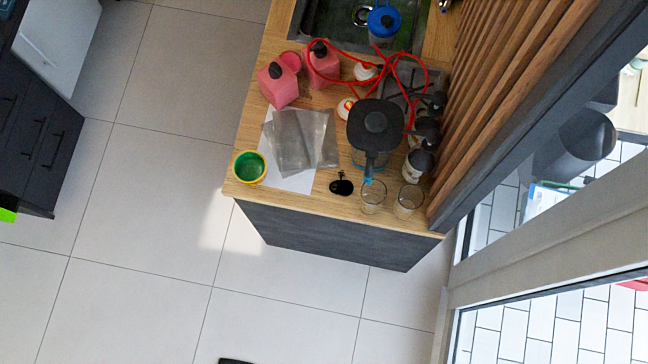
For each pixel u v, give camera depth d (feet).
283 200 5.152
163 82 8.620
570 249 3.710
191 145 8.349
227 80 8.616
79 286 7.829
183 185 8.191
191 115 8.474
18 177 6.894
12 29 6.089
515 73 2.719
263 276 7.836
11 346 7.630
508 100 2.674
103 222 8.061
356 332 7.626
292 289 7.785
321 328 7.645
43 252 7.959
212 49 8.756
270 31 5.603
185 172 8.242
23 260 7.932
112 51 8.767
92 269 7.888
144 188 8.186
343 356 7.547
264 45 5.564
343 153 5.263
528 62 2.608
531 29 2.679
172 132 8.406
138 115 8.483
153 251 7.945
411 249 5.969
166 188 8.182
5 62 6.247
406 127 5.198
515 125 2.614
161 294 7.788
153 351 7.592
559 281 3.792
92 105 8.534
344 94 5.418
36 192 7.335
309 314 7.695
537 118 2.462
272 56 5.532
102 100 8.554
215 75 8.640
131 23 8.891
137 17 8.917
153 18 8.909
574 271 3.572
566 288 3.873
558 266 3.862
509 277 4.977
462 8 5.519
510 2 3.134
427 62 5.496
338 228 5.676
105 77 8.653
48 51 7.625
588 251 3.421
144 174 8.241
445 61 5.497
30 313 7.741
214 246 7.953
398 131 4.529
